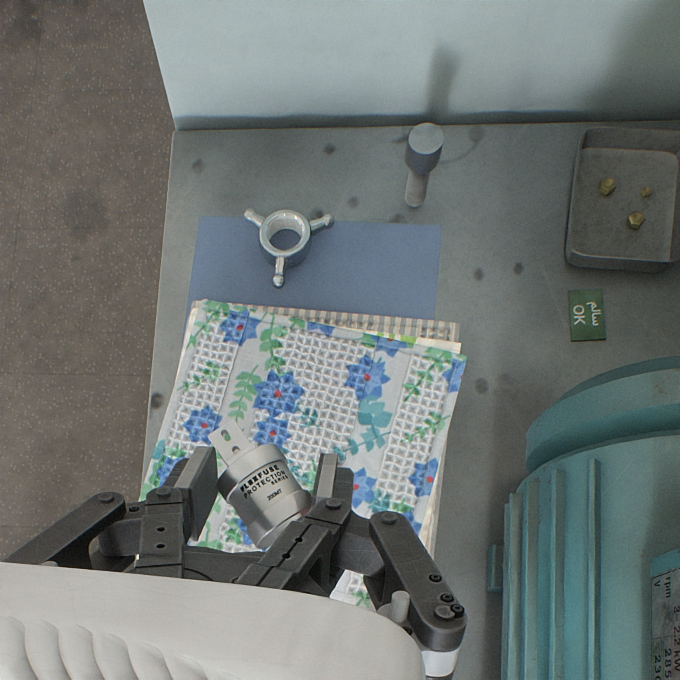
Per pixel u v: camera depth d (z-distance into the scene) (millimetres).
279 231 599
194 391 573
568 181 582
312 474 555
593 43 533
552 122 607
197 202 611
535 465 456
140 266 1559
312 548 173
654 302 561
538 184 584
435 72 566
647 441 363
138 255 1563
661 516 355
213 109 615
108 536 207
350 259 590
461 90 581
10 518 1509
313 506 200
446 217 588
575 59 547
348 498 214
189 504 217
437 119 611
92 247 1577
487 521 551
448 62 556
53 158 1617
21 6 1680
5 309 1577
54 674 58
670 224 565
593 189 577
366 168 600
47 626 61
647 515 358
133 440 1506
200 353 577
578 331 562
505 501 551
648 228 568
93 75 1636
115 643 60
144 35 1637
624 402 379
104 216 1584
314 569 187
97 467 1505
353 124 622
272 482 226
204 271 601
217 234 604
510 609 433
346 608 65
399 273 584
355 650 60
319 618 63
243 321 578
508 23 521
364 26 531
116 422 1515
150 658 58
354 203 597
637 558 359
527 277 574
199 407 571
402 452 550
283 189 605
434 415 552
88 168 1604
